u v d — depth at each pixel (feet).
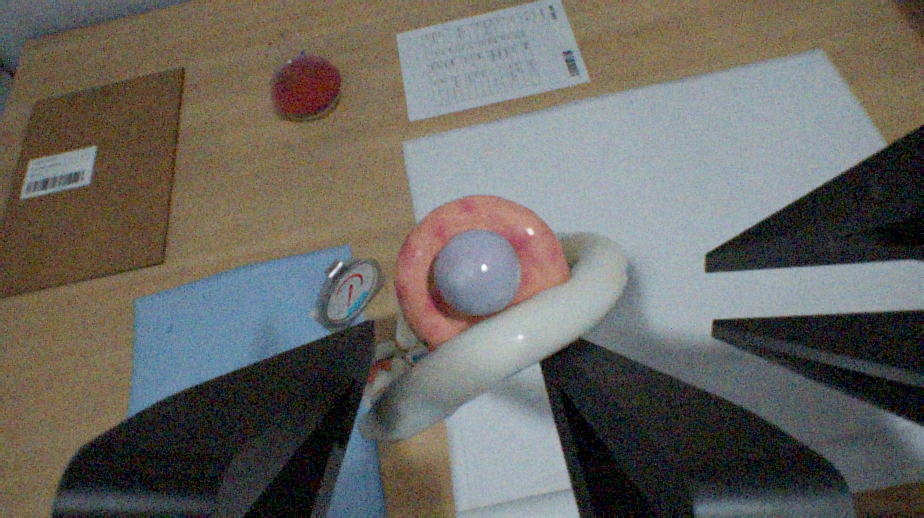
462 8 2.058
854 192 0.462
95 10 2.308
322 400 0.347
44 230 1.844
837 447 1.233
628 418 0.285
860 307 1.366
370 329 0.457
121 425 0.256
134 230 1.789
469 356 0.361
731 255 0.515
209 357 1.559
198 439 0.248
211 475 0.227
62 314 1.699
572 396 0.381
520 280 0.376
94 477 0.226
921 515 1.159
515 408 1.375
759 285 1.427
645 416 0.282
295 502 0.348
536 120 1.769
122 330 1.642
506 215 0.391
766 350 0.489
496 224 0.391
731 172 1.586
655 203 1.576
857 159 1.546
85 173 1.936
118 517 0.222
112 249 1.767
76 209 1.866
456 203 0.399
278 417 0.279
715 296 1.430
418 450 1.365
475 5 2.056
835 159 1.556
